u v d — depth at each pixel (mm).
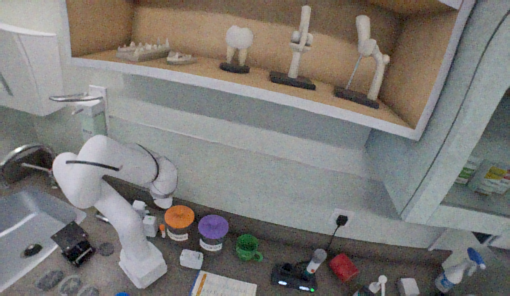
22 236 703
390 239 835
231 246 828
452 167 312
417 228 793
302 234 843
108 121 728
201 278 673
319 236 839
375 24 493
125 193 879
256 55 572
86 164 358
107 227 743
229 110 663
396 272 824
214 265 739
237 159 739
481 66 242
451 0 263
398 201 409
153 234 766
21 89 578
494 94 246
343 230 834
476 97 254
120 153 424
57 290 489
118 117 724
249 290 672
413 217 369
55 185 802
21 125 758
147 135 742
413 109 390
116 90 676
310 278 711
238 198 819
